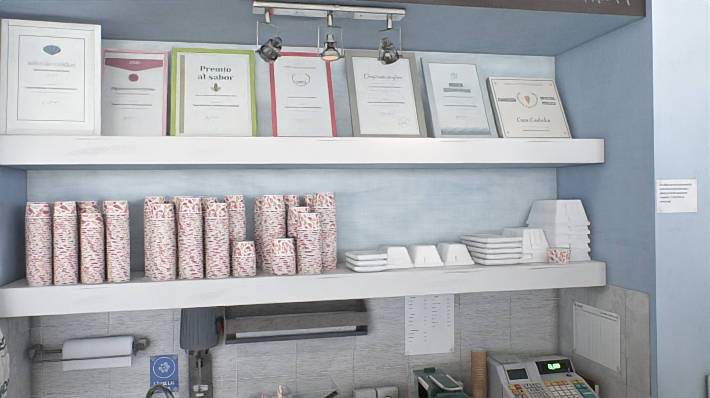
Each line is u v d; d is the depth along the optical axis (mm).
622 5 1992
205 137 1926
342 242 2371
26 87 1858
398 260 2158
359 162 2034
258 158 1962
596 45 2279
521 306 2532
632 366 2099
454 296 2467
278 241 2015
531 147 2171
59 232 1861
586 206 2360
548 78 2563
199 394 2152
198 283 1921
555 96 2497
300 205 2254
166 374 2223
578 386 2203
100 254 1901
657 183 1984
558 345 2568
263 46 1816
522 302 2533
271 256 2029
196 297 1920
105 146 1861
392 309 2410
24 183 2098
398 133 2267
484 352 2288
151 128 2091
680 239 2005
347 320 2270
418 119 2301
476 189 2493
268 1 1774
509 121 2392
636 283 2078
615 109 2175
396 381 2414
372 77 2341
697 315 2019
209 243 1968
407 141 2071
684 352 2009
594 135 2301
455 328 2468
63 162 1835
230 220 2070
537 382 2209
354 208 2382
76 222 1897
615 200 2183
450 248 2241
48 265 1871
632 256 2097
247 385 2288
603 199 2252
